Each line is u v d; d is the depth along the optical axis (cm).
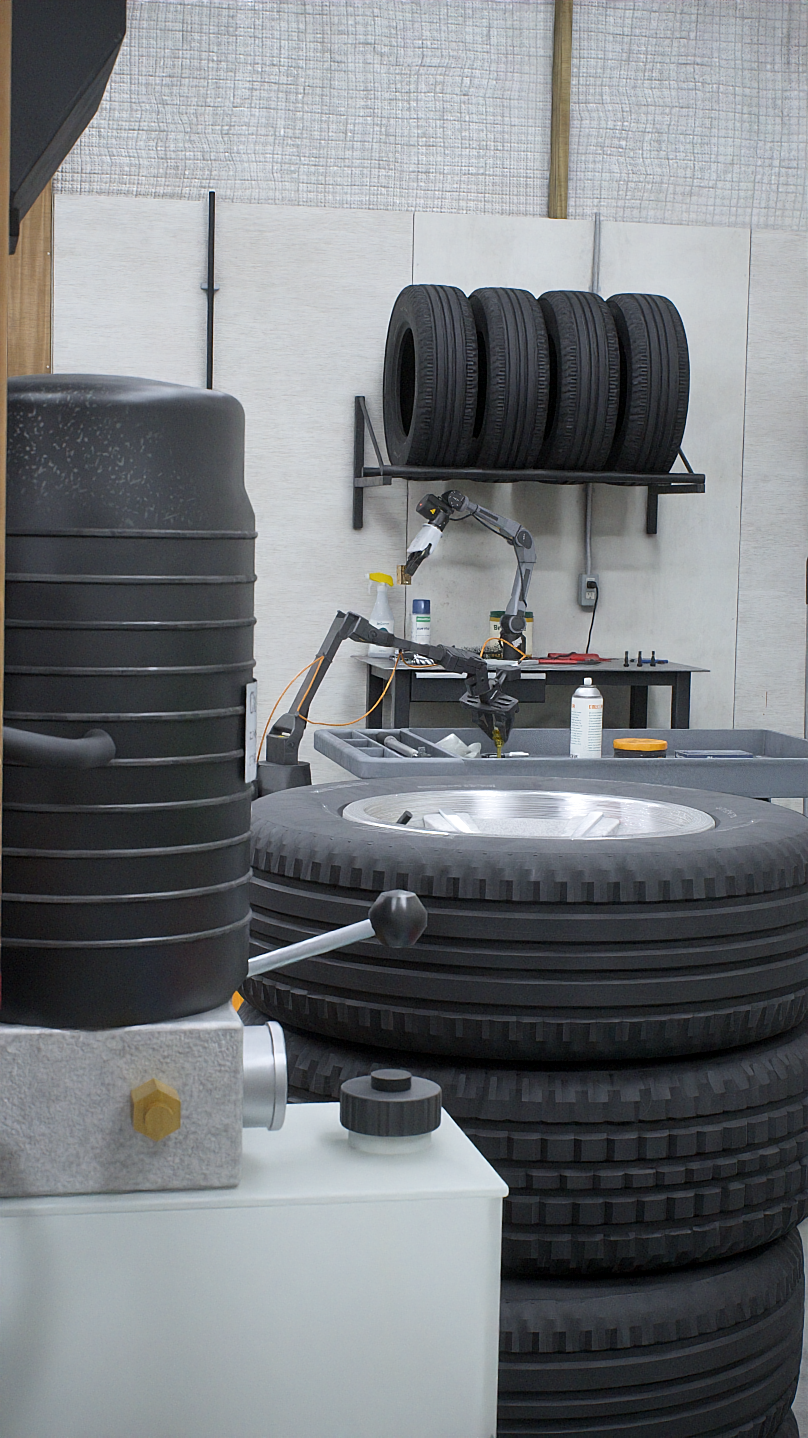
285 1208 108.7
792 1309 217.6
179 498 105.5
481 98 763.6
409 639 763.2
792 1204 214.5
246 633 110.5
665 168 777.5
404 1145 116.2
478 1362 111.5
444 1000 201.0
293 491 750.1
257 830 217.6
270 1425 109.6
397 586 760.5
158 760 105.6
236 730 109.8
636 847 203.2
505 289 713.9
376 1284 110.0
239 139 747.7
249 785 112.6
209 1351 108.6
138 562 104.3
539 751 520.8
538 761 454.3
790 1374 218.3
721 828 218.0
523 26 764.2
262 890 213.5
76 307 729.7
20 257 724.6
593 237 762.8
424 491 759.3
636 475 719.5
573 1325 200.8
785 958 211.1
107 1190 107.9
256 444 746.0
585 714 460.9
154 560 104.7
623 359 762.1
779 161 786.4
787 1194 214.5
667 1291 205.2
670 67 775.0
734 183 783.8
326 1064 210.2
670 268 769.4
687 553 780.5
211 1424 109.0
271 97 747.4
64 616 103.8
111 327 732.6
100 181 739.2
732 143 782.0
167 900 106.7
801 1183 215.9
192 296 737.0
